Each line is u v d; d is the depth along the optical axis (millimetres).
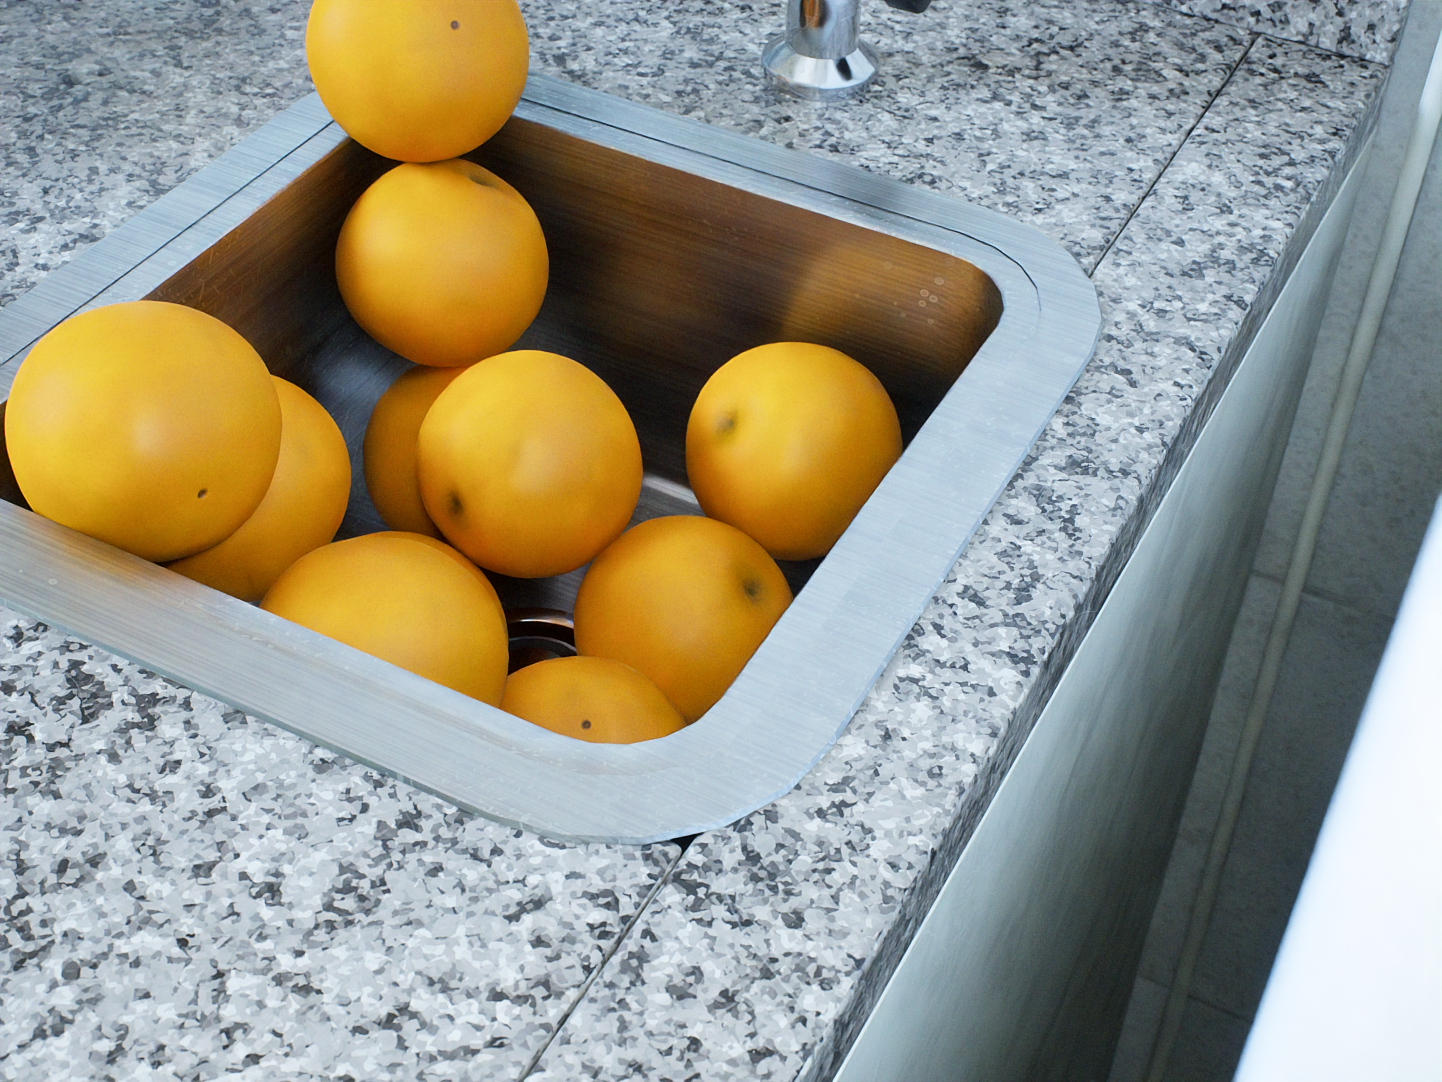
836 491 631
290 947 427
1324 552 893
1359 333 794
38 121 671
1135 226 648
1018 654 501
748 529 641
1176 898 1068
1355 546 884
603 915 436
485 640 542
